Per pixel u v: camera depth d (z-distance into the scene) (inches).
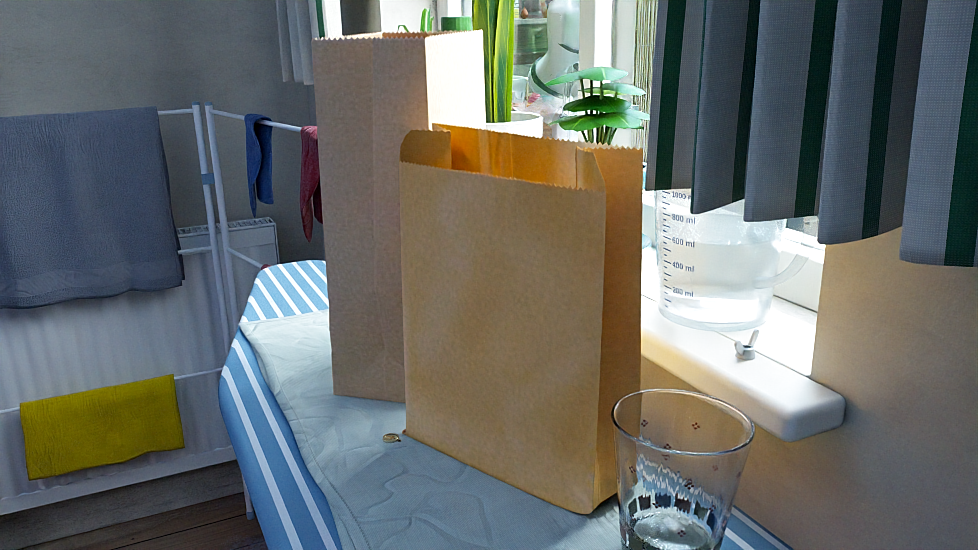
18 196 63.85
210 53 73.17
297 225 81.01
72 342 71.30
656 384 32.22
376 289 29.36
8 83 67.19
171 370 75.63
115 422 72.30
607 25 39.77
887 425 22.38
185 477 82.68
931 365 20.84
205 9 72.00
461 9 55.55
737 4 18.27
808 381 24.26
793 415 22.59
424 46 26.51
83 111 70.12
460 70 30.60
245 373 34.19
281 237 80.65
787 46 17.23
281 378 33.30
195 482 83.30
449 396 26.47
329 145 28.62
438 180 24.60
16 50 66.80
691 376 26.20
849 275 22.77
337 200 29.08
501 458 25.44
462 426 26.38
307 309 41.36
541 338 23.20
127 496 80.64
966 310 19.73
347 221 29.12
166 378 73.72
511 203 22.82
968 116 14.32
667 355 27.22
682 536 20.30
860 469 23.49
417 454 27.47
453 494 25.16
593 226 21.20
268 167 61.85
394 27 55.90
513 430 24.77
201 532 79.43
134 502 81.12
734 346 25.43
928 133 14.70
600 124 32.88
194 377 76.93
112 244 68.13
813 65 17.53
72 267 67.25
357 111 28.03
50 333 70.23
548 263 22.42
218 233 74.01
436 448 27.60
